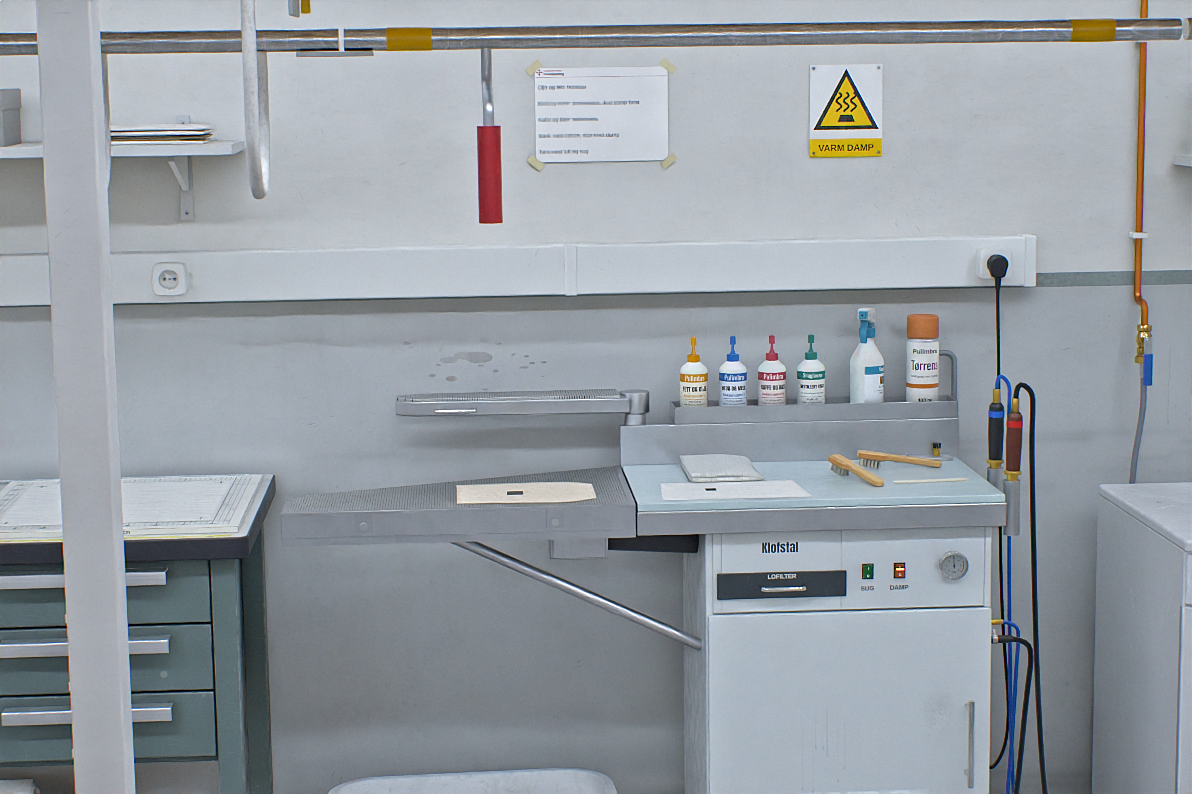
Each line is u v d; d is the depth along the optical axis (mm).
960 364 4576
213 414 4494
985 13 4470
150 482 4346
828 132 4483
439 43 2430
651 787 4671
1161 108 4522
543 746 4642
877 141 4492
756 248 4450
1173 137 4532
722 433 4429
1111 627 4455
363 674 4595
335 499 4114
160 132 4176
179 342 4468
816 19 4451
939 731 4145
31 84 4373
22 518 4012
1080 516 4640
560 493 4130
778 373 4440
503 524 4021
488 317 4499
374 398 4510
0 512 4076
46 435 4479
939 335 4564
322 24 4391
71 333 2041
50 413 4473
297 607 4565
